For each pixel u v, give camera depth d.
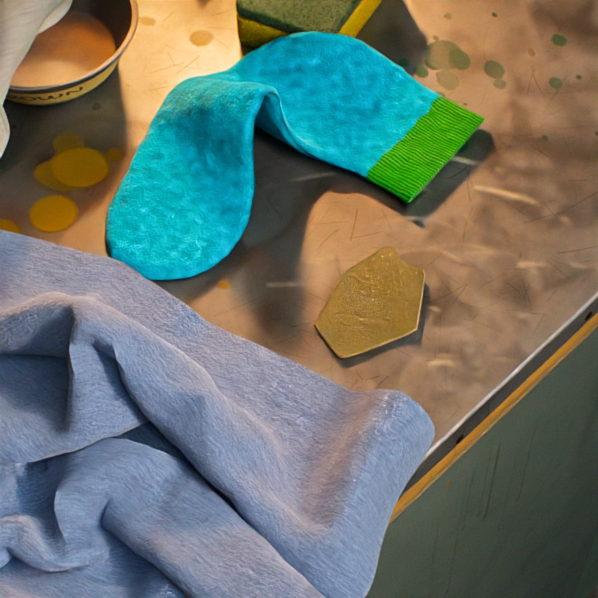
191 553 0.650
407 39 0.869
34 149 0.829
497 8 0.882
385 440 0.680
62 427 0.694
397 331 0.751
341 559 0.654
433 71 0.854
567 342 0.774
